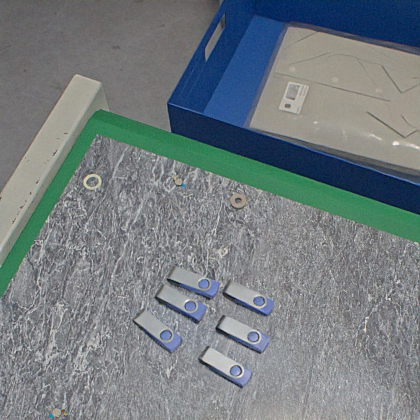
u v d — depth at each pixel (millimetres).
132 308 778
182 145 866
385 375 744
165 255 803
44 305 781
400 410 729
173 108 1068
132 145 864
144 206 828
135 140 867
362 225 814
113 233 815
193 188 836
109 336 766
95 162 853
